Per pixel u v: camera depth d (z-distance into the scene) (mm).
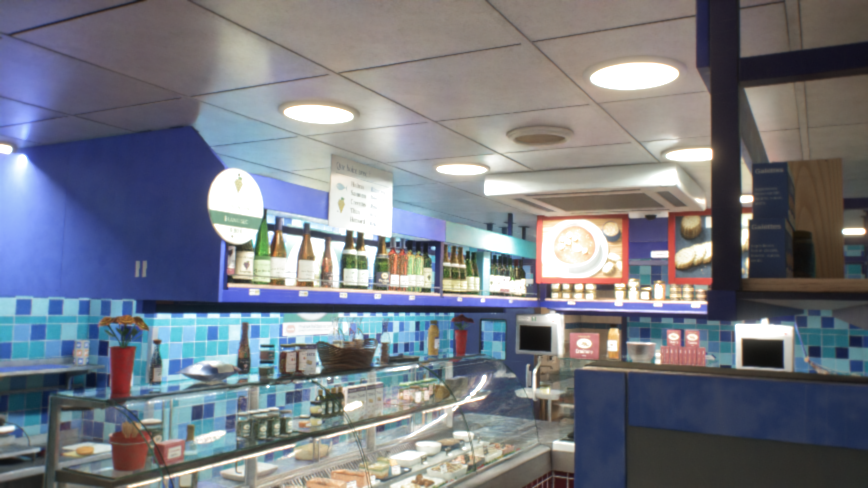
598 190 3402
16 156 3255
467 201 4632
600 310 5492
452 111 2465
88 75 2161
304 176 3834
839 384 260
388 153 3193
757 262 1099
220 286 2606
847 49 969
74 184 3041
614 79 2034
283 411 3276
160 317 4653
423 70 2038
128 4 1634
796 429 264
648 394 289
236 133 2877
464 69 2020
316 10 1634
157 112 2578
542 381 9873
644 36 1742
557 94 2236
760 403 270
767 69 1015
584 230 4959
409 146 3038
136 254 2823
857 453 255
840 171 1595
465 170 3480
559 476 4915
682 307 5054
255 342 5430
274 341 5619
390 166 3482
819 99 2222
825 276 1592
